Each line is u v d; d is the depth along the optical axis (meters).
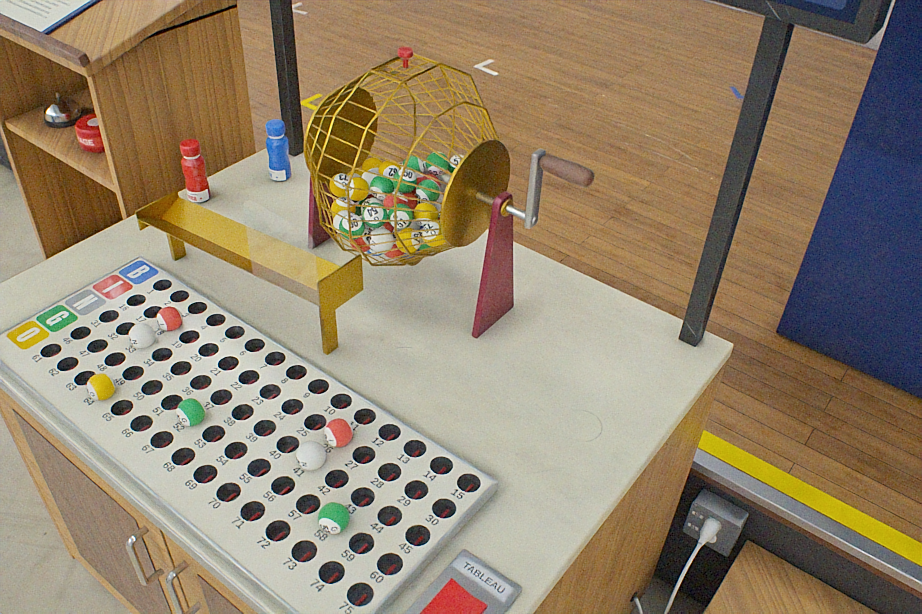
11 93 1.773
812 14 0.890
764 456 1.568
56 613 1.701
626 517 1.154
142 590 1.405
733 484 1.519
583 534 0.997
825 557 1.488
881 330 1.682
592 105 2.689
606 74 2.882
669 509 1.465
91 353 1.180
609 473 1.070
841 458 1.570
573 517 1.015
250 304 1.303
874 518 1.463
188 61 1.571
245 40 2.998
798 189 2.336
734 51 3.100
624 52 3.041
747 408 1.665
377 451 1.064
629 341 1.270
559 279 1.382
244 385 1.144
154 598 1.376
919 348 1.648
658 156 2.446
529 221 1.125
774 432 1.617
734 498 1.558
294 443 1.087
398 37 3.065
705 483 1.587
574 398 1.172
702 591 1.757
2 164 3.067
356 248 1.217
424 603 0.912
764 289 1.970
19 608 1.705
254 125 2.499
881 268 1.616
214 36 1.595
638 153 2.455
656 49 3.077
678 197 2.274
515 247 1.447
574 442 1.109
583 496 1.041
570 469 1.073
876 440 1.609
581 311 1.320
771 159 2.464
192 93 1.611
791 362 1.775
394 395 1.163
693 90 2.813
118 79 1.464
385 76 1.110
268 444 1.065
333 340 1.216
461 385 1.183
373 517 0.985
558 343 1.260
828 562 1.489
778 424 1.634
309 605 0.893
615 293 1.359
